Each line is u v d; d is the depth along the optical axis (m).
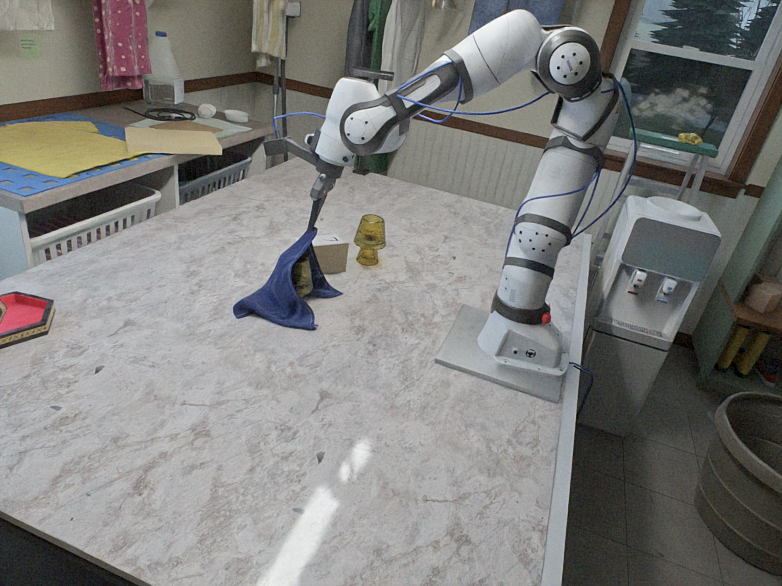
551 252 1.086
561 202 1.080
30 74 1.945
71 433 0.920
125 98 2.373
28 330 1.097
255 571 0.761
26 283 1.280
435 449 1.019
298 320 1.306
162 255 1.496
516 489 0.965
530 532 0.890
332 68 3.082
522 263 1.204
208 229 1.681
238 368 1.133
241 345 1.202
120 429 0.944
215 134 2.151
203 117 2.324
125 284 1.342
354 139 1.061
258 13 2.425
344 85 1.134
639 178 2.800
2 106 1.880
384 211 2.049
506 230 2.075
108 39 1.941
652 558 1.811
